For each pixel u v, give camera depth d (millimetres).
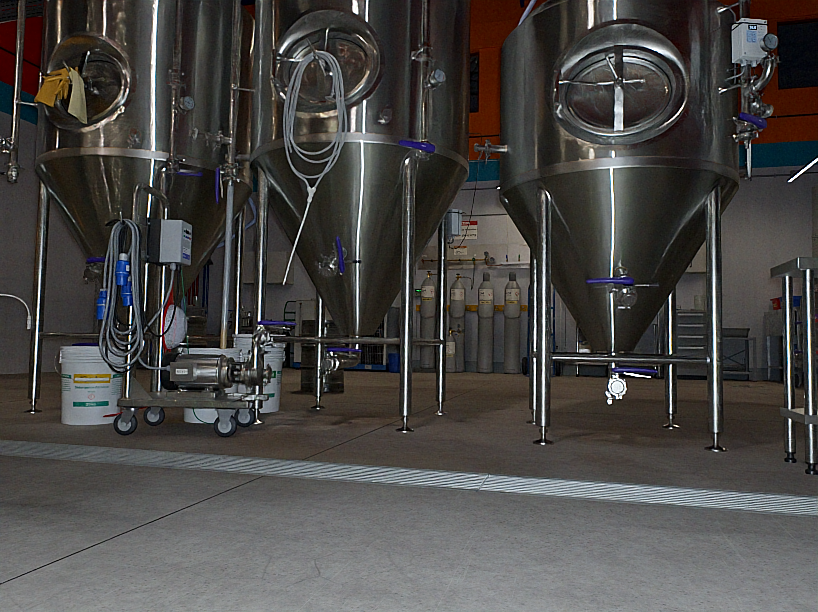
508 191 2978
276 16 3188
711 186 2661
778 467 2274
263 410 3699
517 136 2895
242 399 2887
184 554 1254
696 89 2603
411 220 3078
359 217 3167
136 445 2511
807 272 2198
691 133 2584
